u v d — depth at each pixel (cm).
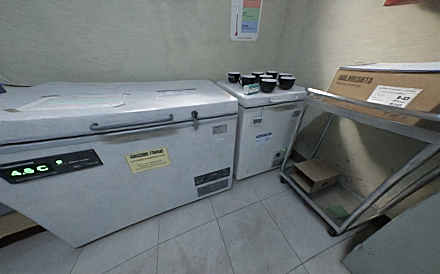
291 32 138.5
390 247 67.3
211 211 111.3
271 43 149.5
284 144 132.3
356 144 106.8
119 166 74.9
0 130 54.3
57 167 64.6
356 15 97.8
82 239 90.6
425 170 85.7
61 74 106.2
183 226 102.3
